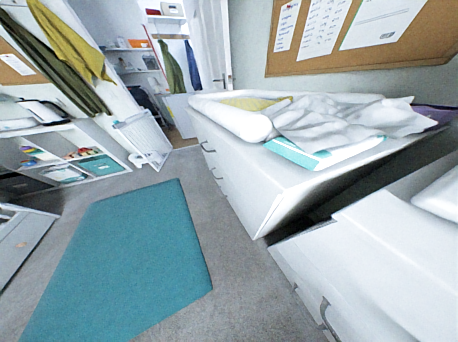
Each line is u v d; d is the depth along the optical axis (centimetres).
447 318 11.3
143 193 119.0
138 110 134.6
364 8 31.2
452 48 24.4
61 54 85.0
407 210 14.8
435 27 25.0
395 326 16.6
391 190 17.3
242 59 79.9
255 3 56.4
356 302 21.5
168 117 291.3
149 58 216.5
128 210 103.7
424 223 13.5
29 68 90.2
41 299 62.2
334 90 45.0
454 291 9.4
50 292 64.2
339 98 36.9
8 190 118.0
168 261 72.0
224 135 31.9
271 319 52.9
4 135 89.4
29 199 124.0
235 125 24.8
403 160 37.7
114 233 88.1
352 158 19.9
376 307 18.1
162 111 302.2
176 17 158.0
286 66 55.4
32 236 84.3
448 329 11.6
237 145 26.6
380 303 17.1
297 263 38.1
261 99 60.0
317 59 44.4
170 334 51.4
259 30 60.5
